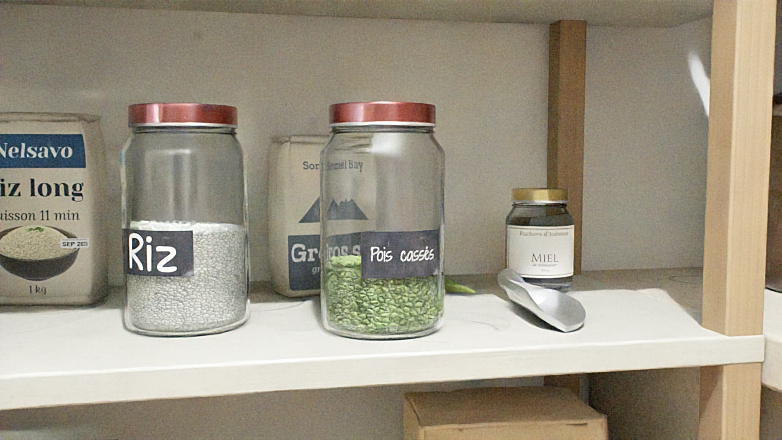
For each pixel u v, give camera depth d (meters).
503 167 0.935
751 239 0.601
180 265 0.588
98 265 0.742
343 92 0.888
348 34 0.883
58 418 0.853
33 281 0.723
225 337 0.599
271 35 0.866
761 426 0.657
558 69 0.901
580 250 0.923
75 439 0.859
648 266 0.986
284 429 0.906
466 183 0.927
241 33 0.859
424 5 0.811
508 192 0.939
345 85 0.888
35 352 0.554
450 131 0.918
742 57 0.586
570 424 0.695
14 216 0.717
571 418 0.691
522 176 0.941
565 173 0.910
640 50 0.959
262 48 0.865
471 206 0.931
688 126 0.981
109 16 0.830
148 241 0.589
